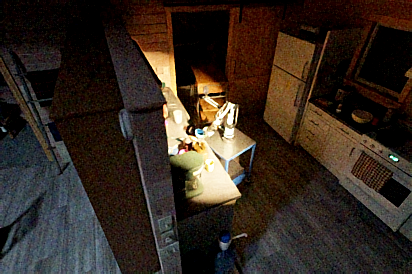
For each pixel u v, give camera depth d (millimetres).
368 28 2988
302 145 3751
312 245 2530
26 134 3969
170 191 1108
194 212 1800
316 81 3181
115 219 1632
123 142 1319
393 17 2719
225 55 5477
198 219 1896
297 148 3850
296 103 3455
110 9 2228
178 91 5403
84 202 2898
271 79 3877
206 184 2026
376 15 2873
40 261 2342
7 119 3798
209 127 2323
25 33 2564
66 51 1806
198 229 1981
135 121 826
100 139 1249
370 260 2427
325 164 3388
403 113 2850
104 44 1980
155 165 978
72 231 2592
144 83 923
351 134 2898
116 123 1237
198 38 6034
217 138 2793
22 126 4151
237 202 2956
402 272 2352
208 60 4331
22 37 2572
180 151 2316
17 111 4123
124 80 941
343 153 3068
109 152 1316
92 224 2663
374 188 2635
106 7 2310
